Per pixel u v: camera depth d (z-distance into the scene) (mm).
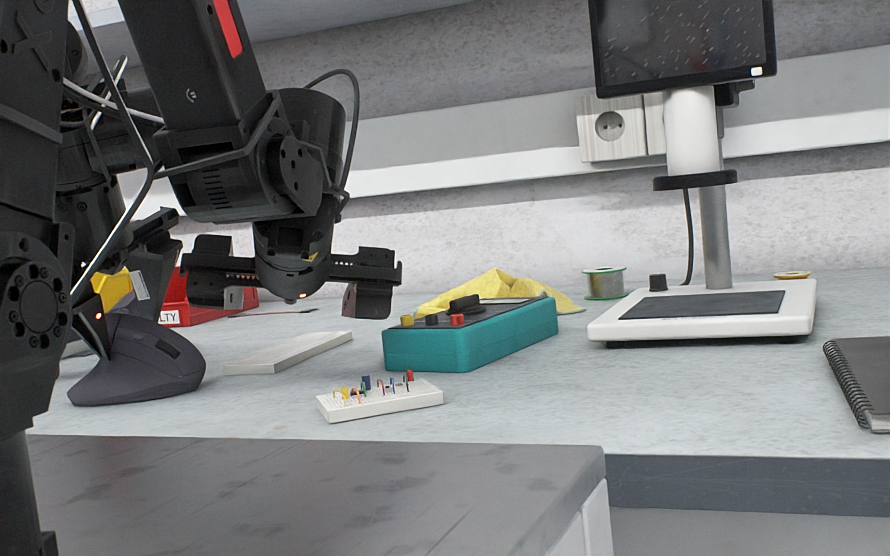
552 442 542
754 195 1184
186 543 378
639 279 1256
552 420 590
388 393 673
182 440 550
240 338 1106
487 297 1036
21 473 352
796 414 546
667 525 544
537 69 1273
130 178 1520
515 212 1312
